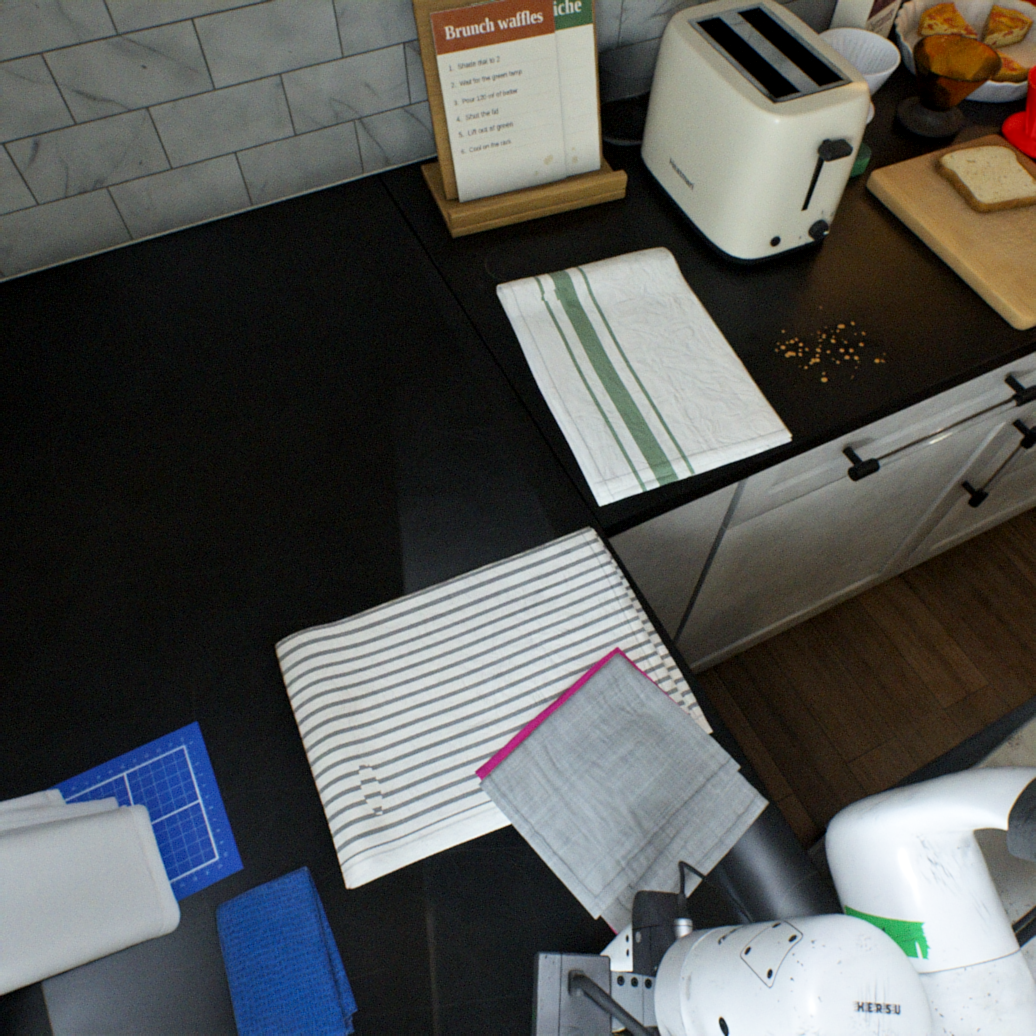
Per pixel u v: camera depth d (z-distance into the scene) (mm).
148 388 898
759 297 981
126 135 921
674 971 438
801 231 986
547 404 891
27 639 741
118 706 709
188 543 796
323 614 757
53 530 802
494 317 960
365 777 666
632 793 664
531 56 975
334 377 909
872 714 1657
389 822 650
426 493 829
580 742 679
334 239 1029
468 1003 595
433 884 637
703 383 902
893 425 1037
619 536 904
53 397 890
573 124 1040
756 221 948
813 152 891
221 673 726
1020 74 1176
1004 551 1861
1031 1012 370
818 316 966
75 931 541
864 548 1447
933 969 378
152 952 610
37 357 921
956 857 396
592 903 626
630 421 873
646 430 866
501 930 620
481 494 829
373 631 743
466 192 1041
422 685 716
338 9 918
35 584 771
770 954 372
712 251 1024
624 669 709
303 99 980
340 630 740
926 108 1136
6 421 873
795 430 875
